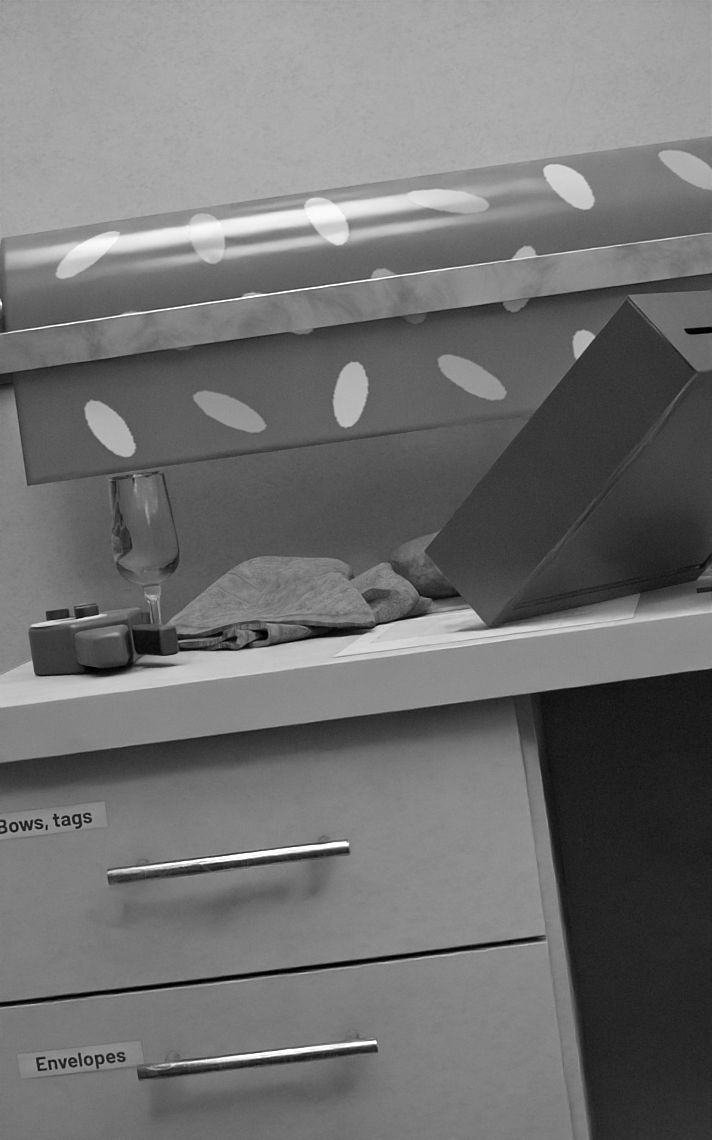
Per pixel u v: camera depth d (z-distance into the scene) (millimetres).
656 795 2592
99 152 2607
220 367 2442
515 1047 2052
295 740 2050
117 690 2037
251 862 2012
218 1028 2064
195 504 2618
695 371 1986
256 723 2019
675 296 2057
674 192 2416
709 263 2400
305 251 2436
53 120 2608
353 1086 2060
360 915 2054
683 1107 2605
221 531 2617
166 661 2265
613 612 2111
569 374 2044
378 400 2435
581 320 2422
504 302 2426
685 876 2594
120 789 2060
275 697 2017
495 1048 2053
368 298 2418
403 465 2605
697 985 2599
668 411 2003
